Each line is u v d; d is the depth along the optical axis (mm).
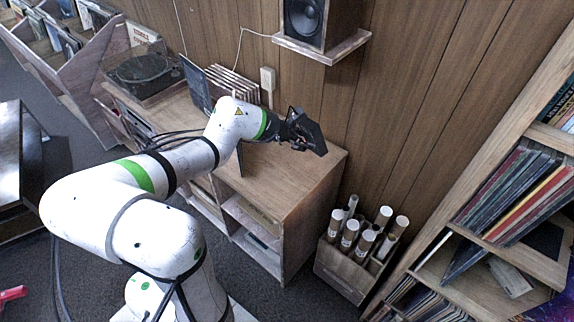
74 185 461
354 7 859
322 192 1393
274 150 1387
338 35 869
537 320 758
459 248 1062
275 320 1662
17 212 1947
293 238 1403
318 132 964
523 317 788
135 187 493
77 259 1897
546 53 694
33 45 2325
